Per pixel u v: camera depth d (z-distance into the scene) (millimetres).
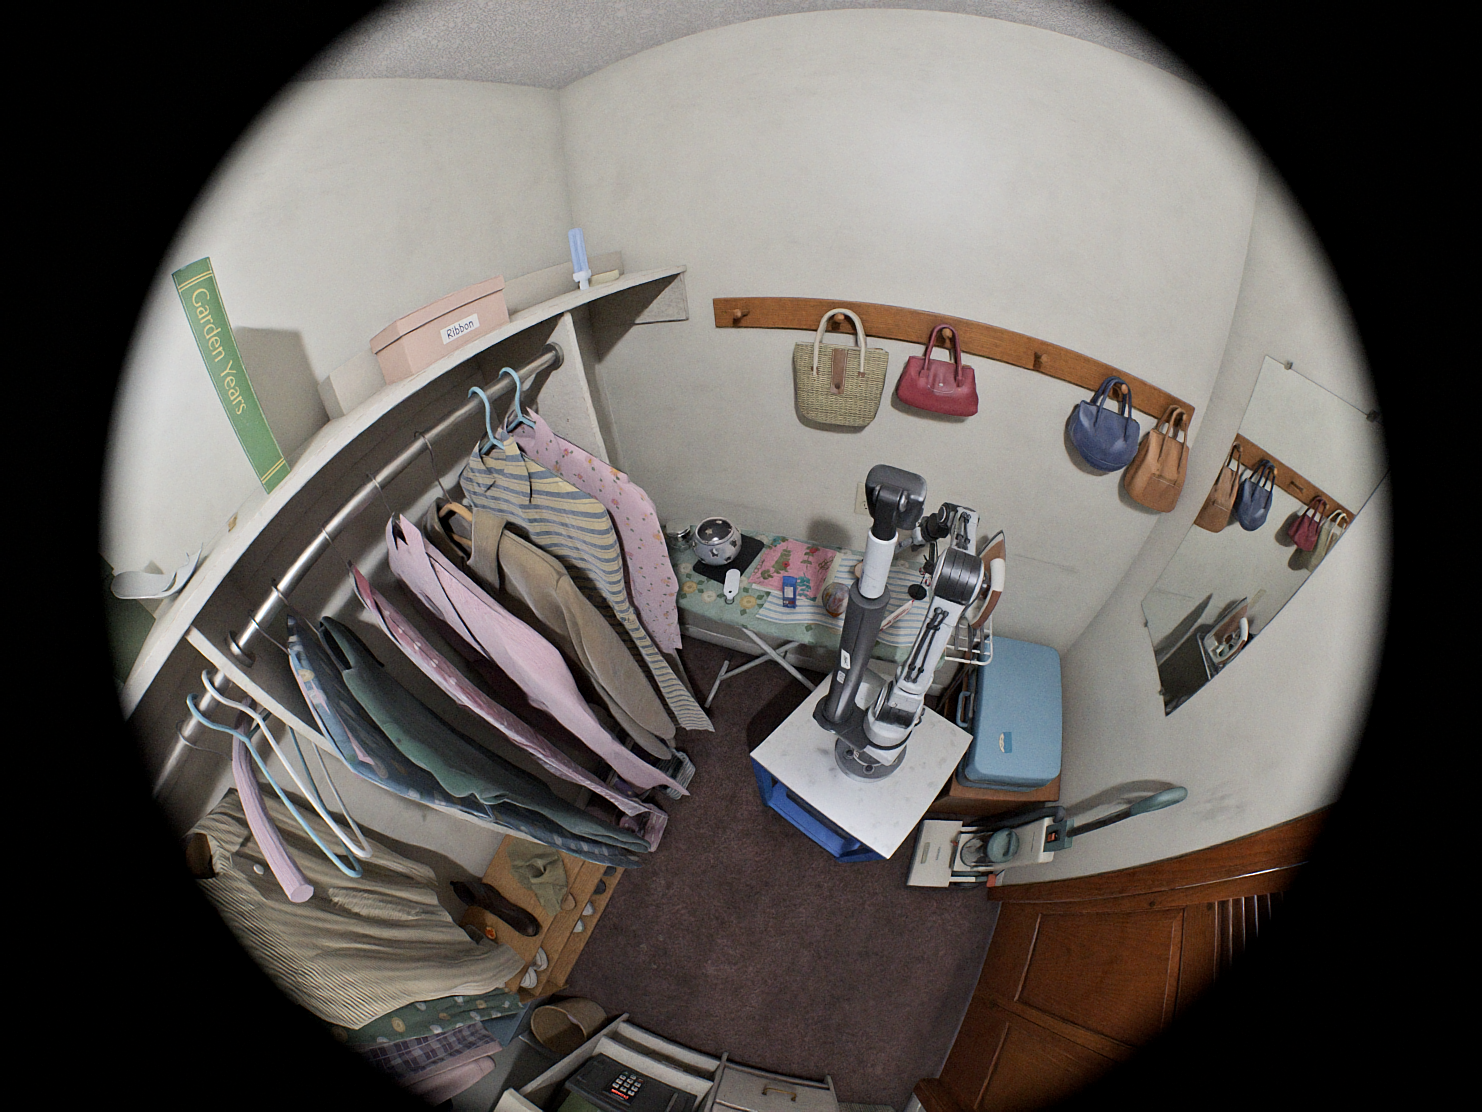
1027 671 1087
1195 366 413
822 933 935
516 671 504
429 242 450
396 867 378
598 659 546
